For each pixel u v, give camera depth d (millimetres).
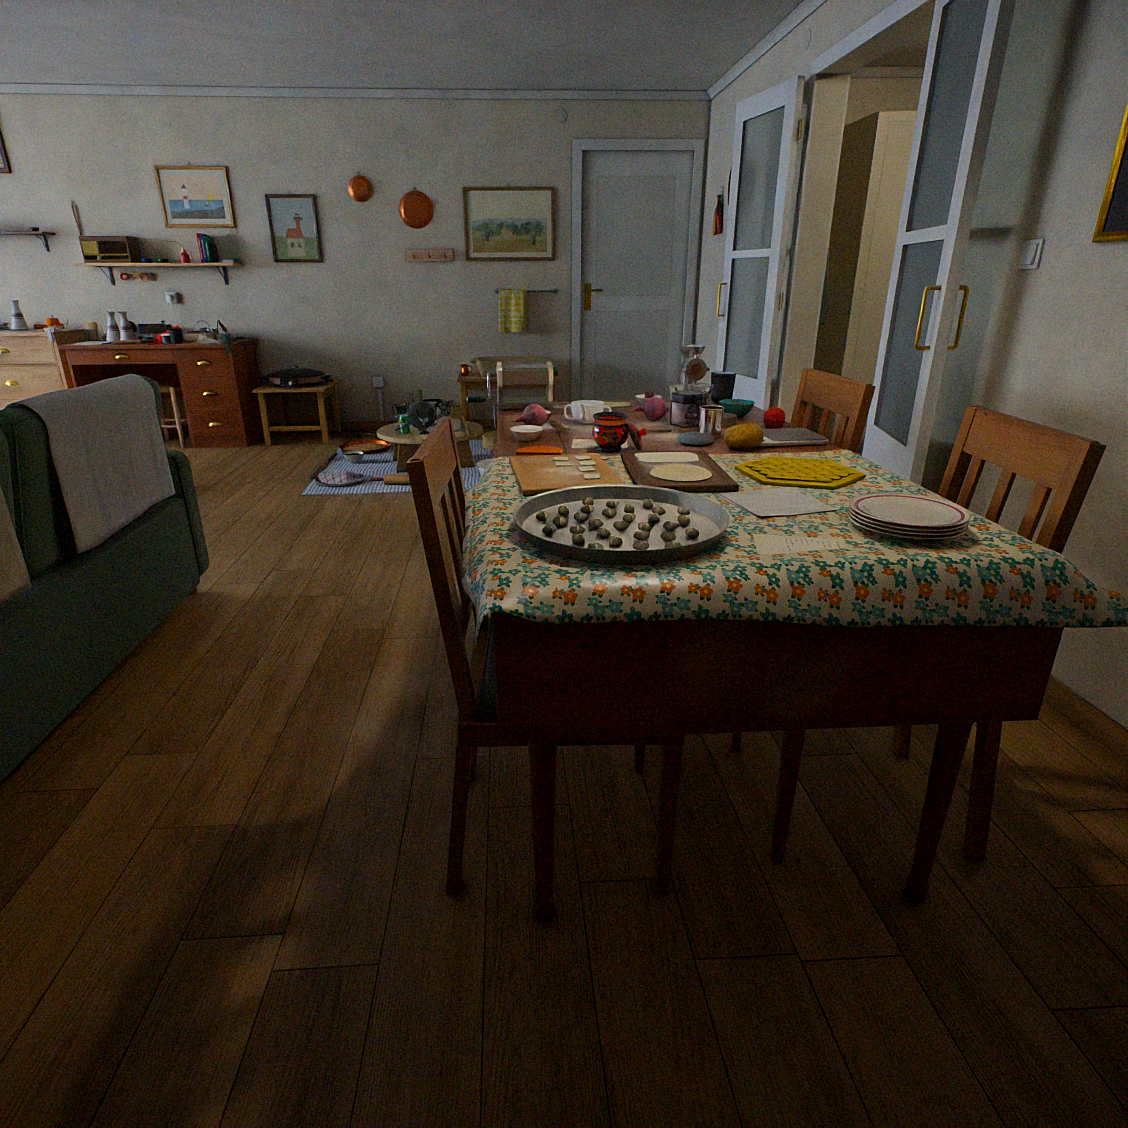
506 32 3936
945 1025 1202
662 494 1412
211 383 5210
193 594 2864
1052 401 2063
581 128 5260
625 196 5457
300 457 5074
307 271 5497
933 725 1995
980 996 1248
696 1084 1115
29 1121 1076
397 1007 1235
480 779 1792
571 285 5652
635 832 1617
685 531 1228
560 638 1083
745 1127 1059
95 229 5307
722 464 1713
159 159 5169
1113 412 1859
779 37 3931
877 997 1247
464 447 4706
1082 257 1945
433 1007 1234
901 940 1352
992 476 2324
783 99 3624
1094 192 1902
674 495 1397
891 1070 1133
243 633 2546
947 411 2549
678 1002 1239
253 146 5175
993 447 1459
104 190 5220
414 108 5149
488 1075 1129
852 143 4615
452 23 3794
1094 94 1895
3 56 4344
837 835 1605
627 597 1038
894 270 2673
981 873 1503
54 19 3731
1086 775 1794
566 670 1104
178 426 5303
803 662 1126
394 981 1280
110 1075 1136
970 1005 1233
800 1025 1201
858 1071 1132
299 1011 1229
